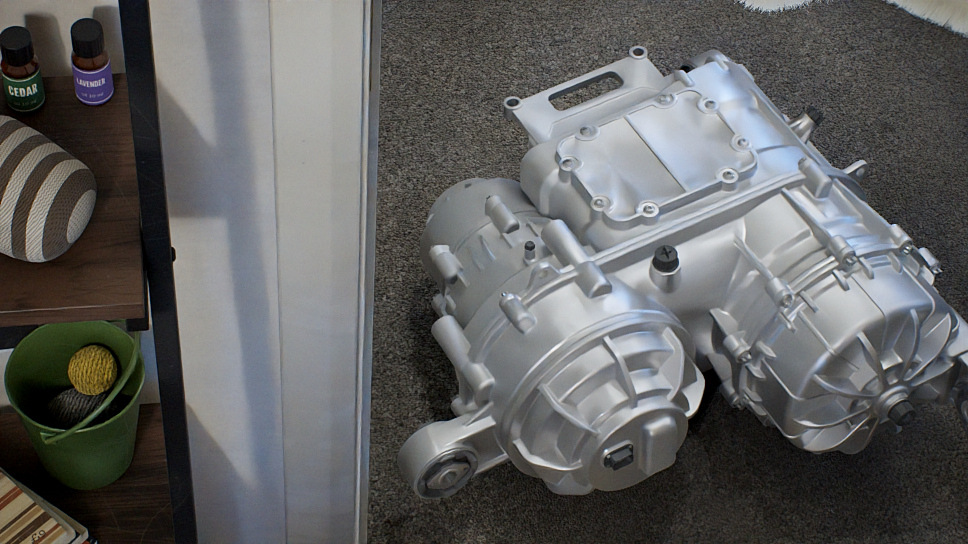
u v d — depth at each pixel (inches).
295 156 60.37
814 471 95.79
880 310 87.86
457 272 92.96
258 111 59.68
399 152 105.25
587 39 110.31
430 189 104.00
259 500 76.48
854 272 89.09
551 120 95.28
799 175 92.15
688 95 95.13
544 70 108.91
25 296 52.13
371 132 63.66
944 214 104.81
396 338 98.77
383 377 97.47
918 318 88.97
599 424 87.43
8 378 64.25
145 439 68.29
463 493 94.14
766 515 94.33
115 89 56.13
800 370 88.42
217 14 56.41
